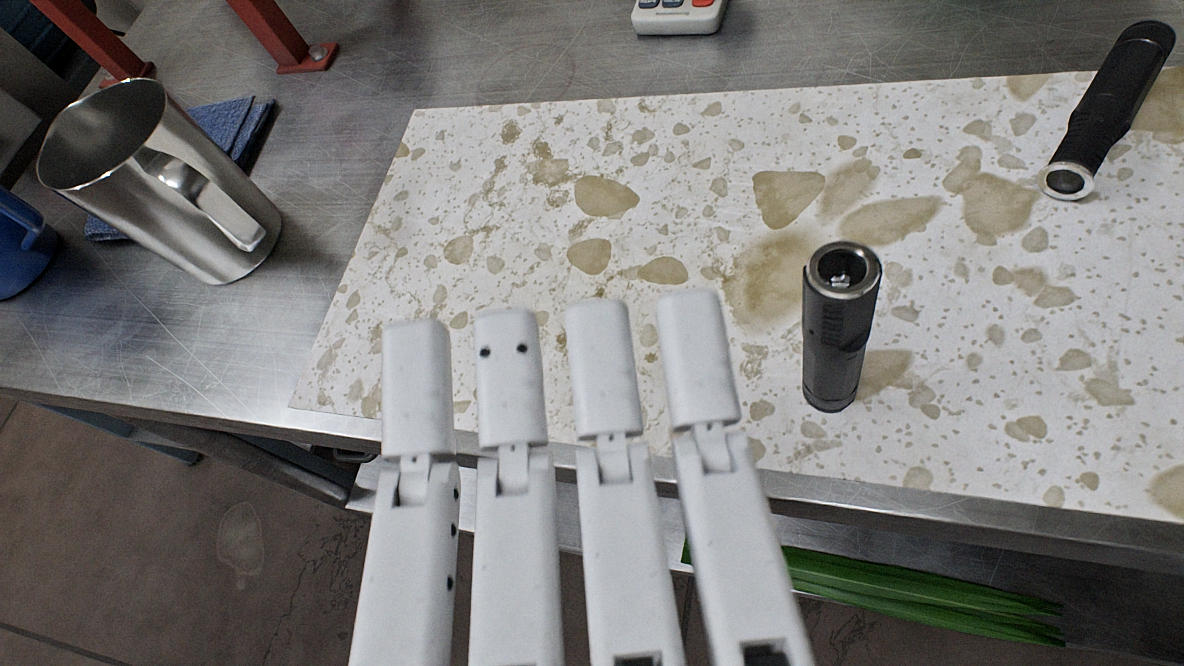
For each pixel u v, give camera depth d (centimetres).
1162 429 30.6
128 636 131.3
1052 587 80.7
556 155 49.9
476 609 11.1
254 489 140.0
